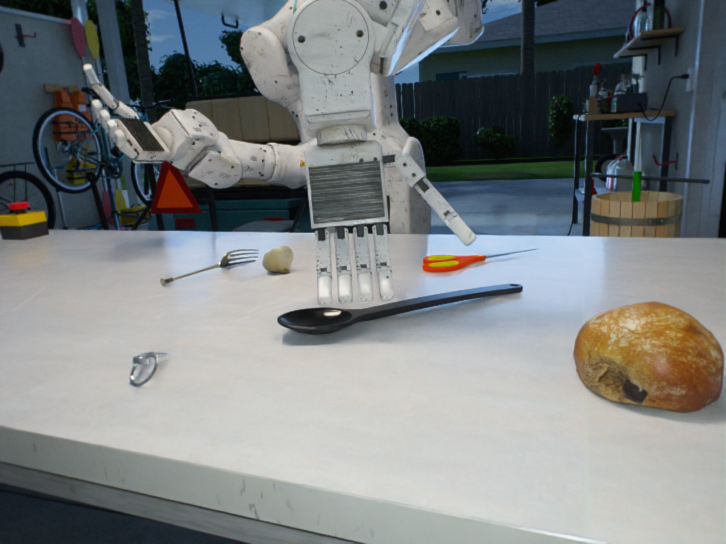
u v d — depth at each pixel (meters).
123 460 0.378
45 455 0.407
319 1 0.511
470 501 0.303
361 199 0.558
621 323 0.396
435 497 0.308
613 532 0.275
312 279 0.769
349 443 0.366
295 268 0.836
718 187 2.833
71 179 5.687
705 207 2.863
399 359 0.491
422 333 0.548
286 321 0.565
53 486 0.430
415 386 0.439
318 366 0.487
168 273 0.852
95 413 0.427
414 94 12.565
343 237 0.570
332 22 0.512
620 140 8.116
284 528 0.355
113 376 0.492
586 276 0.705
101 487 0.409
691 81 2.839
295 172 1.254
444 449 0.352
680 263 0.738
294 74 1.274
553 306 0.603
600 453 0.339
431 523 0.302
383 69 0.576
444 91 12.353
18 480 0.444
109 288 0.786
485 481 0.319
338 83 0.514
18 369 0.520
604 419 0.376
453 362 0.478
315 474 0.335
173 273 0.851
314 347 0.530
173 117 1.026
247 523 0.365
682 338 0.374
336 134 0.546
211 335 0.578
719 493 0.298
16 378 0.500
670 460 0.328
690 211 2.900
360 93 0.514
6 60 5.048
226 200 3.140
